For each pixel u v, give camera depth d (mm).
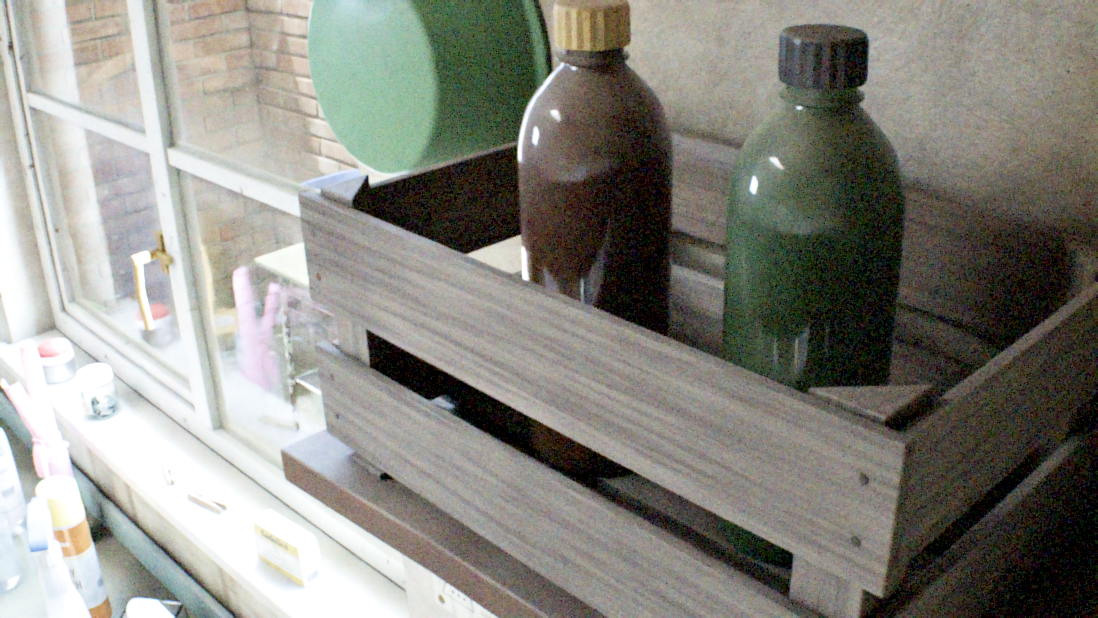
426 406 527
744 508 383
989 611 443
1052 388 415
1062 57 477
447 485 532
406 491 578
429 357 508
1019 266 495
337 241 540
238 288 4389
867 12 543
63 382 1805
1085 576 483
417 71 703
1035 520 449
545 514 476
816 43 415
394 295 515
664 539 424
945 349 570
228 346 4401
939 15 515
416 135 725
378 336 589
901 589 385
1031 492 434
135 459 1579
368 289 531
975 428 369
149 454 1591
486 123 724
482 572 514
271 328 4548
